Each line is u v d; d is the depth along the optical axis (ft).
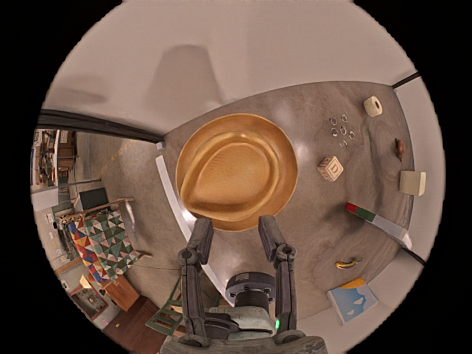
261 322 0.429
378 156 0.809
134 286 4.874
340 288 0.917
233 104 0.943
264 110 0.923
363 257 0.896
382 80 0.562
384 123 0.748
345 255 0.929
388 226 0.359
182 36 0.245
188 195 0.689
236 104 0.941
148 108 0.583
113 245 2.444
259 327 0.439
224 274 1.081
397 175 0.761
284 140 0.881
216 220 1.016
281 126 0.920
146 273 4.324
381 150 0.795
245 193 0.660
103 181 4.141
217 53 0.403
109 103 0.344
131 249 3.160
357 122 0.821
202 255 0.216
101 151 4.041
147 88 0.432
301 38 0.336
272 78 0.726
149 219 3.868
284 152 0.916
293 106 0.893
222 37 0.313
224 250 1.052
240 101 0.935
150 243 3.991
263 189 0.657
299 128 0.905
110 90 0.284
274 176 0.621
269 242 0.234
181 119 0.910
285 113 0.907
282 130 0.851
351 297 0.647
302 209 0.952
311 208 0.943
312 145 0.904
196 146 0.988
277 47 0.418
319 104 0.862
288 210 0.965
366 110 0.773
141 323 2.365
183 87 0.563
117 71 0.226
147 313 3.548
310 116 0.884
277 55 0.485
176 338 2.504
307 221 0.954
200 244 0.232
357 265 0.912
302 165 0.926
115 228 2.765
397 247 0.762
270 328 0.442
